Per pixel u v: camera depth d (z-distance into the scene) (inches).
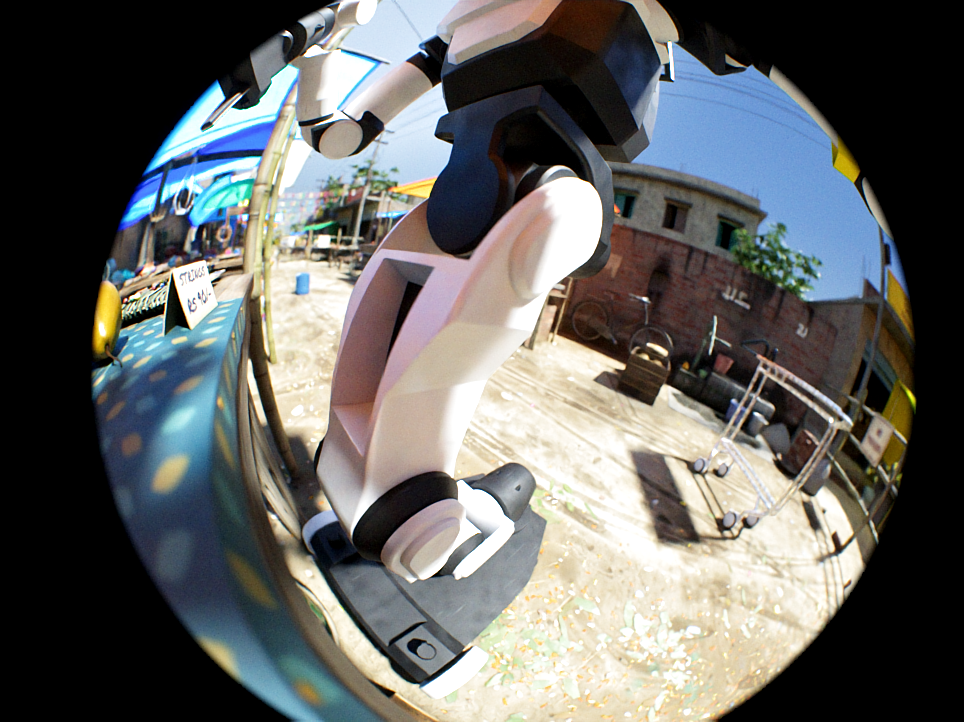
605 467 49.77
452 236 7.39
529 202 5.41
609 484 44.94
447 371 6.93
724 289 103.15
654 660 11.43
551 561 28.03
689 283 116.59
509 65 3.61
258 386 20.21
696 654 9.65
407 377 5.88
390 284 8.21
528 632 17.67
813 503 33.26
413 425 7.26
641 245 128.69
